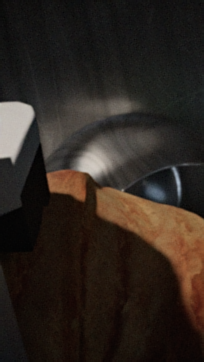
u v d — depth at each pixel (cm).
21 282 11.0
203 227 13.5
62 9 34.0
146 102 36.8
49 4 33.7
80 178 12.8
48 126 35.3
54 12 33.9
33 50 34.0
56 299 11.2
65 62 34.7
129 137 31.4
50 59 34.4
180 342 12.1
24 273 11.0
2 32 33.3
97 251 12.0
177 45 36.6
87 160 31.0
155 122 32.6
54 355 11.1
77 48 34.8
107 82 35.8
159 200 38.1
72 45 34.6
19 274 11.0
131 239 12.6
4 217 10.2
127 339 12.1
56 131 35.5
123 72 35.9
